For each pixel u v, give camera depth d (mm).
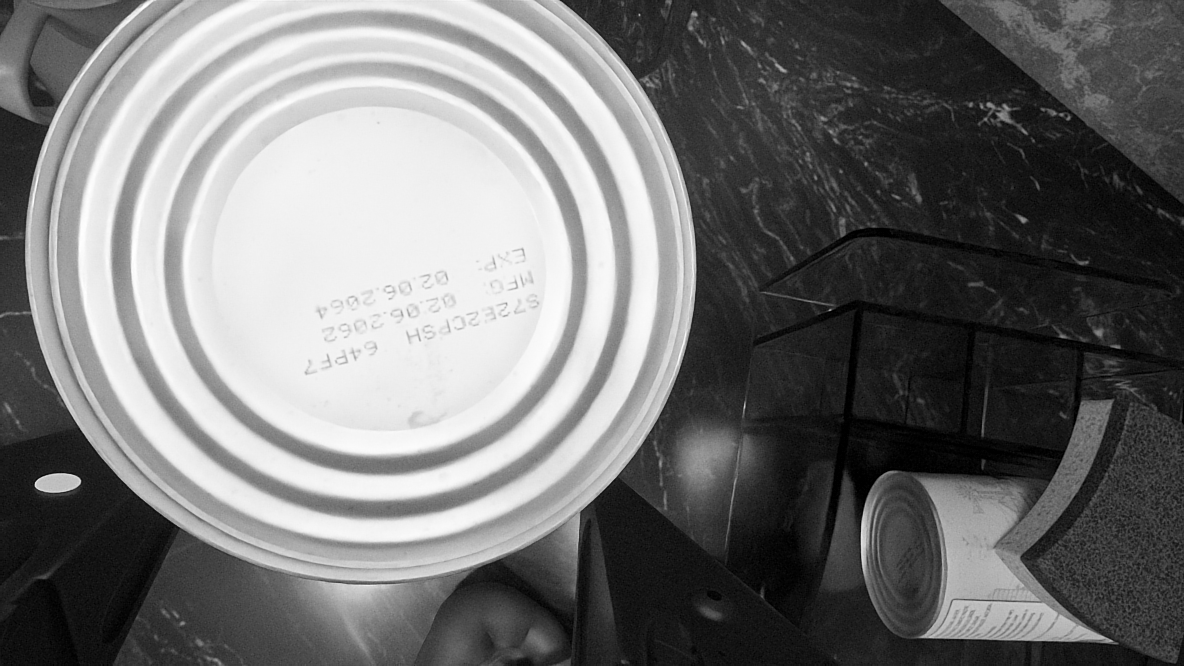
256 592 421
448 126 88
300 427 89
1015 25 489
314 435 89
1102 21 447
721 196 479
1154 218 508
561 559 439
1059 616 321
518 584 435
